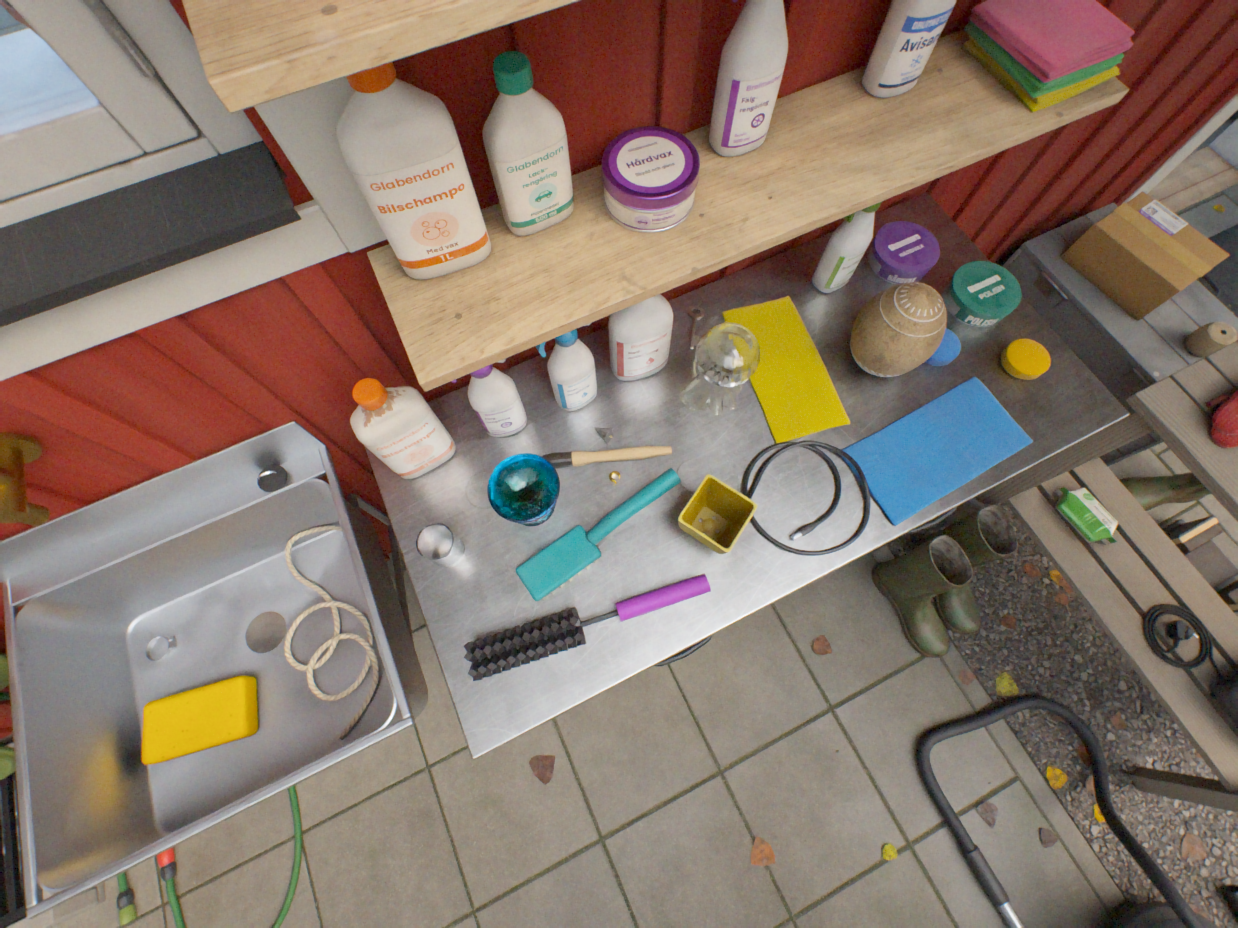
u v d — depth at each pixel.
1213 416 1.046
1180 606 1.445
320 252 0.666
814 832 1.510
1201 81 1.357
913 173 0.723
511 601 0.885
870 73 0.758
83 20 0.440
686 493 0.946
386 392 0.772
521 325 0.648
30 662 0.880
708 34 0.666
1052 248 1.637
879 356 0.931
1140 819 1.508
